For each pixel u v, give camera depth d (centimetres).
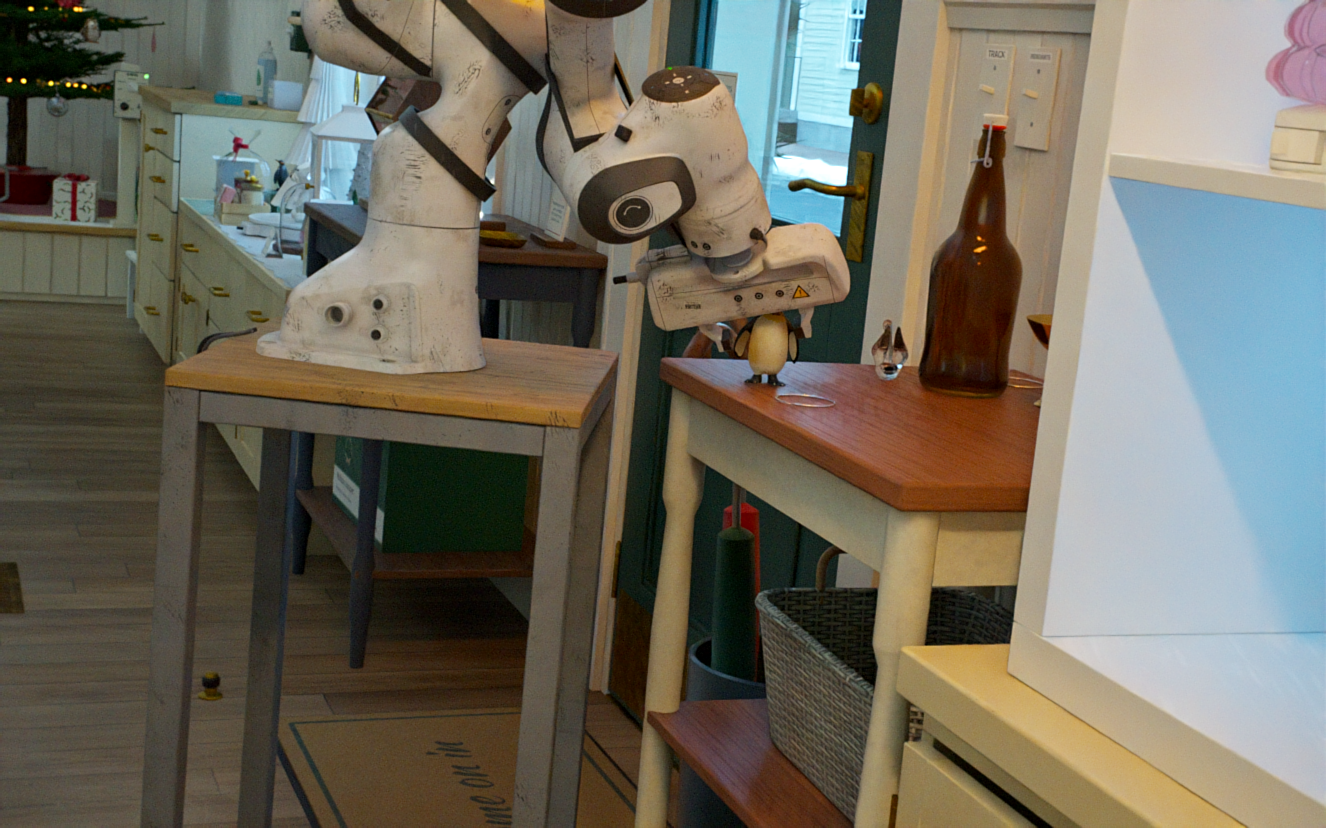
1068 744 138.9
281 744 322.2
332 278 191.8
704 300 195.1
